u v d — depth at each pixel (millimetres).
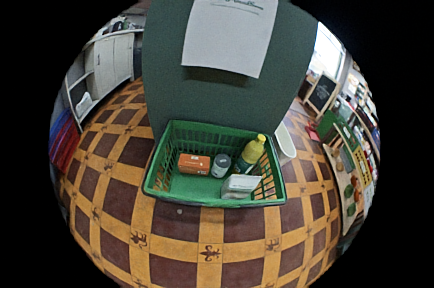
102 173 425
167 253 296
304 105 1774
